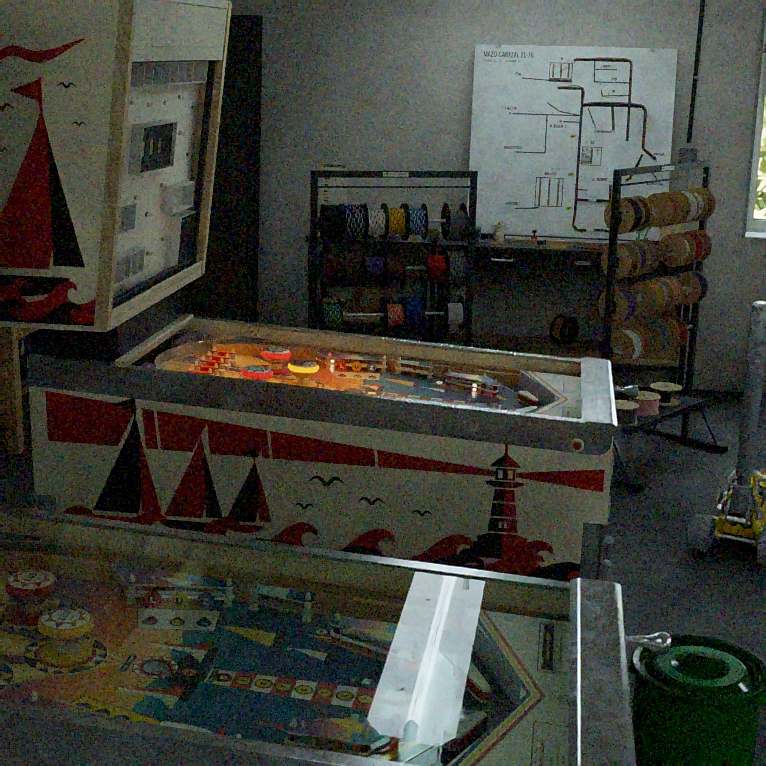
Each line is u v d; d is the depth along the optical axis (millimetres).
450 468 2696
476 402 2944
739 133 6136
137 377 2747
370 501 2743
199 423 2755
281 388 2704
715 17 6013
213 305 6567
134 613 1765
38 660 1614
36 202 2595
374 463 2719
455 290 6551
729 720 2642
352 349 3224
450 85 6283
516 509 2698
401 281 4845
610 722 1441
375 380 3059
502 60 6183
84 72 2508
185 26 2817
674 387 5365
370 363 3115
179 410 2755
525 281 6484
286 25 6326
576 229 6208
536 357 3166
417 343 3191
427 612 1789
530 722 1488
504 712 1585
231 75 6367
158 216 3036
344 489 2745
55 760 1376
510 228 6267
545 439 2646
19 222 2612
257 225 6500
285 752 1339
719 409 6141
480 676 1622
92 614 1751
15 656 1619
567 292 6467
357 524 2762
